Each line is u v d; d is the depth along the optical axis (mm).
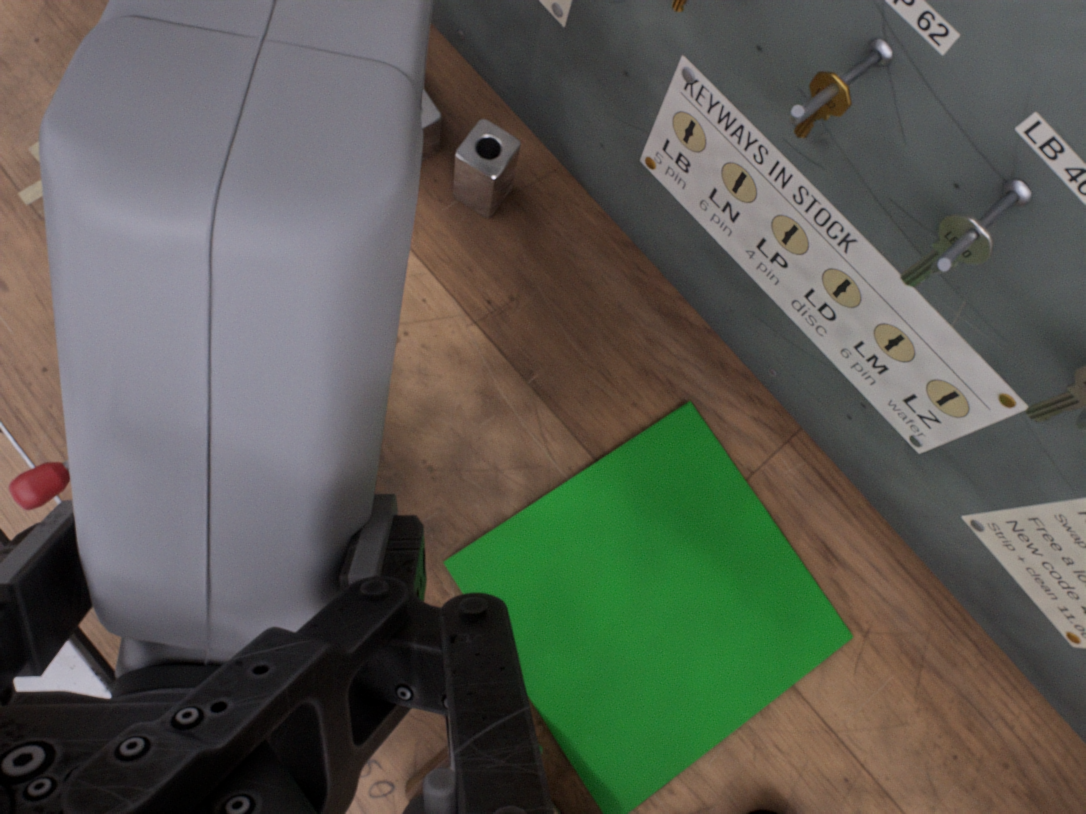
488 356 602
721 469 600
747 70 426
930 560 595
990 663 594
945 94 345
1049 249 354
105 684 518
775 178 461
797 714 569
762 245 510
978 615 591
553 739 545
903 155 383
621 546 577
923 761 571
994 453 467
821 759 563
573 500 581
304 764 142
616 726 548
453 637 145
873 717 574
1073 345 376
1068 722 587
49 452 548
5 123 599
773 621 578
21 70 610
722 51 431
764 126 443
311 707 136
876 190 410
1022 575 517
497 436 589
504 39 591
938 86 345
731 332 609
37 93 607
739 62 427
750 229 509
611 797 537
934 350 450
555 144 633
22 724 127
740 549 588
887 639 589
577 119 585
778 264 510
